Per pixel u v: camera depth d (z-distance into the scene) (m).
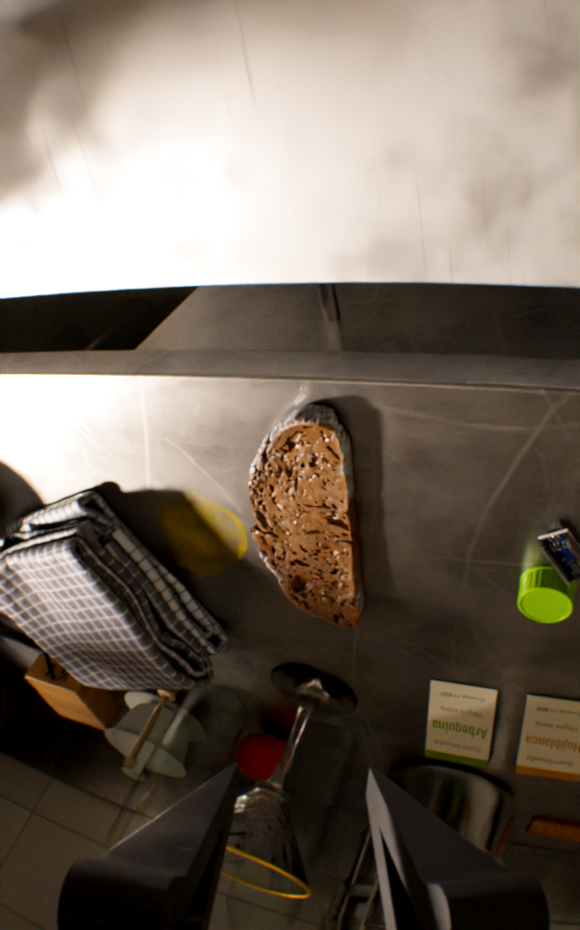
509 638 0.432
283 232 0.342
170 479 0.447
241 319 0.457
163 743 0.654
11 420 0.472
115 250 0.387
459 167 0.286
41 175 0.367
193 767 0.841
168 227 0.364
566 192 0.275
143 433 0.426
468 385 0.317
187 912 0.134
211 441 0.408
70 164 0.356
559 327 0.369
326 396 0.352
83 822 0.809
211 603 0.536
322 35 0.265
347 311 0.434
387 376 0.335
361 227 0.324
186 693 0.682
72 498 0.483
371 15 0.252
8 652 0.827
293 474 0.383
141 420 0.418
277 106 0.296
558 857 0.650
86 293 0.920
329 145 0.301
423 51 0.256
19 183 0.376
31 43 0.307
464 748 0.496
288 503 0.400
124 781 0.839
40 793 0.852
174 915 0.108
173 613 0.511
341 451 0.355
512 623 0.420
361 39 0.261
